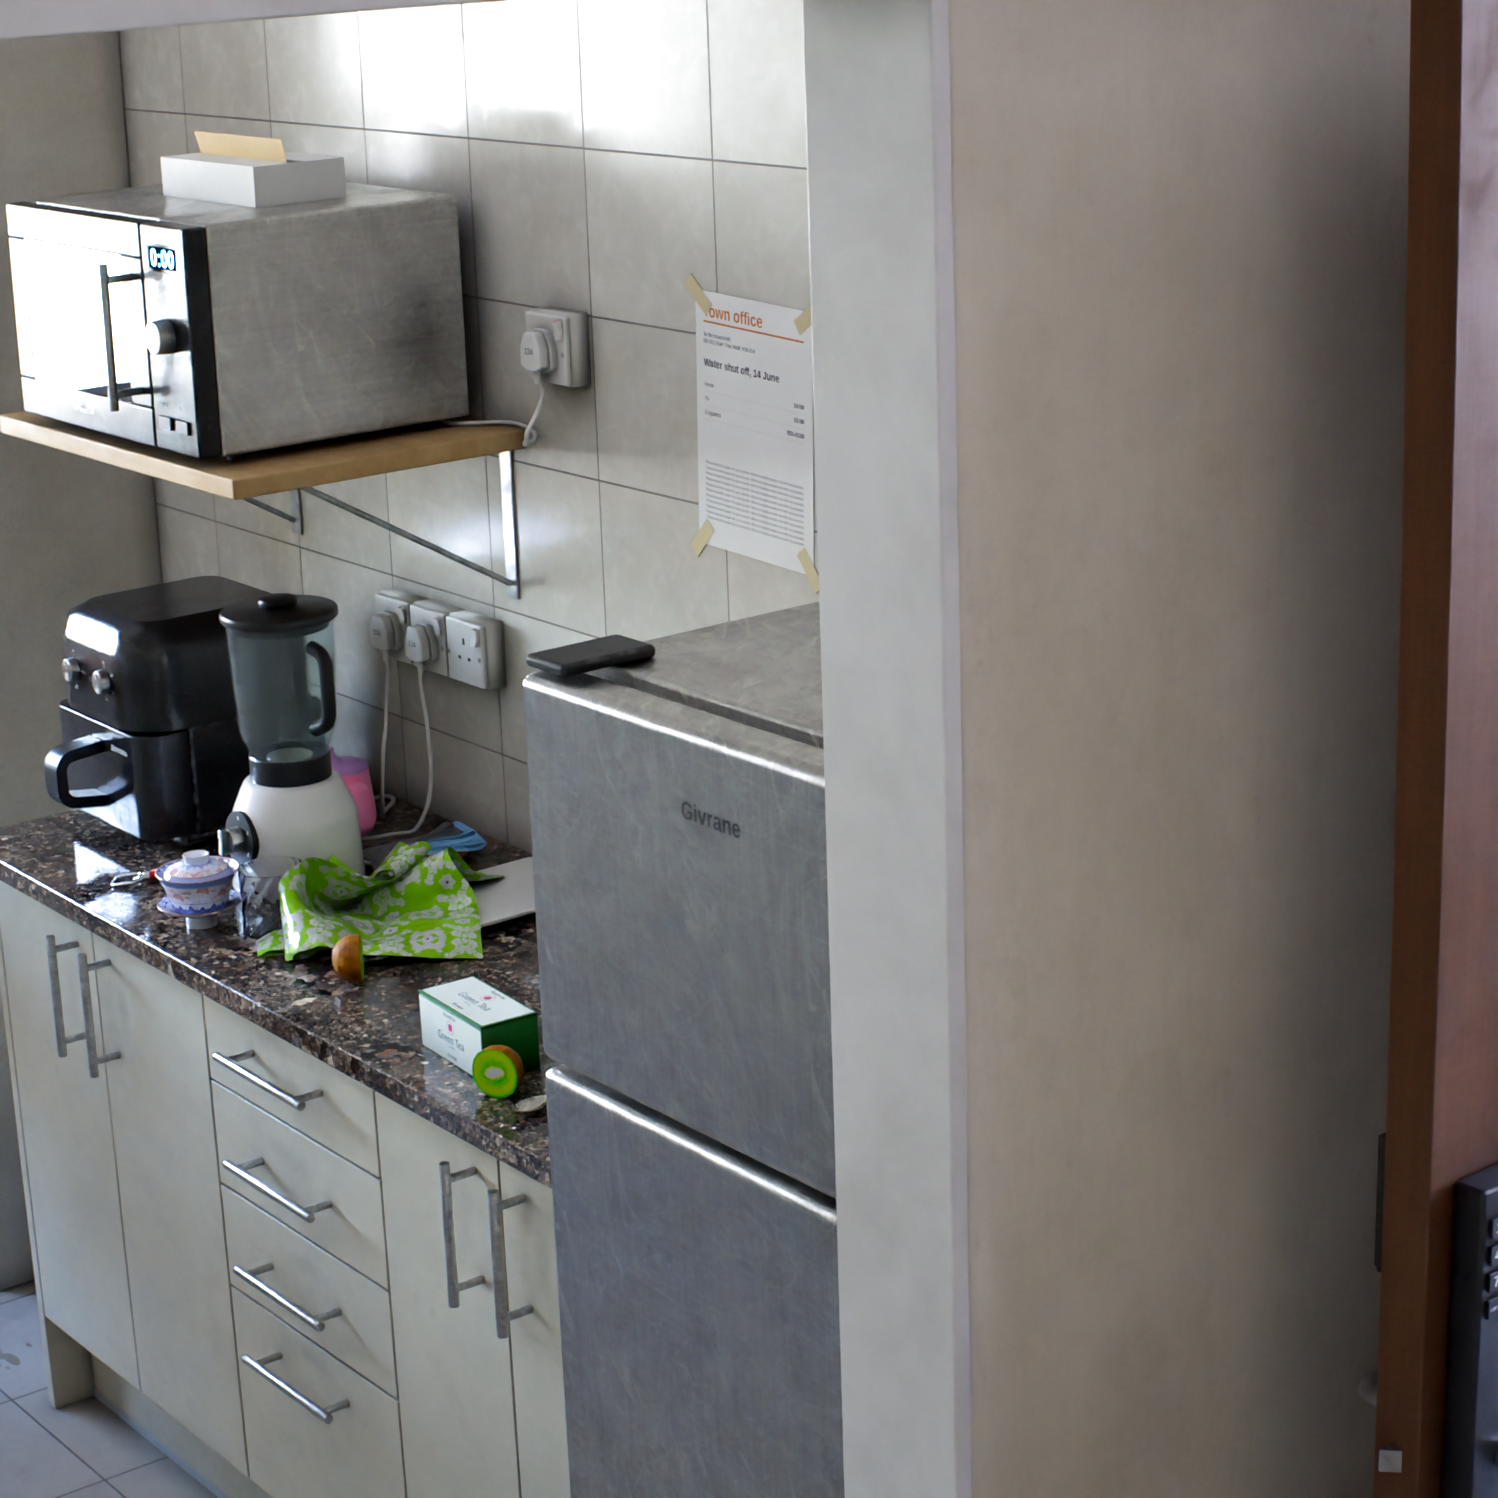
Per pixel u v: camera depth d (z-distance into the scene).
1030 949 2.064
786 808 2.384
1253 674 2.155
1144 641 2.077
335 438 3.769
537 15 3.600
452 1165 3.266
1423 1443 2.162
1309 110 2.082
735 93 3.333
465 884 3.704
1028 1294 2.131
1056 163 1.941
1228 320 2.070
